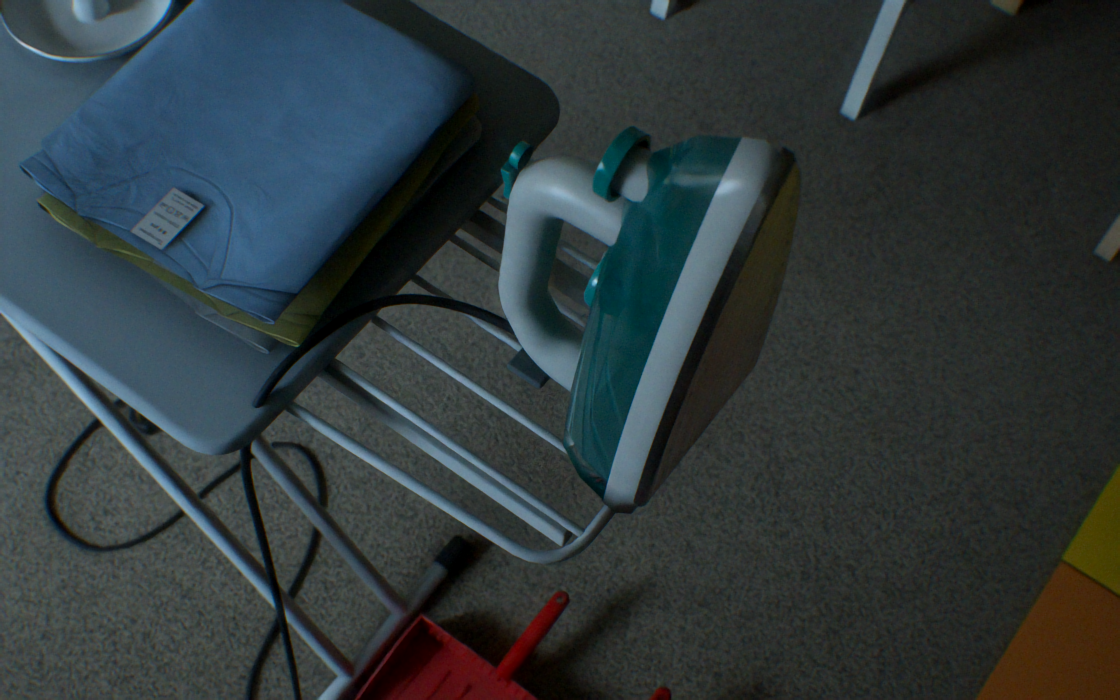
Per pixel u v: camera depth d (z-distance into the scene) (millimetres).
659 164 645
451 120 899
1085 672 1716
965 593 1765
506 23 2190
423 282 896
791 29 2205
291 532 1772
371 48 907
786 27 2206
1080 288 1991
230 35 907
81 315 864
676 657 1712
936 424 1878
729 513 1806
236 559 1562
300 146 869
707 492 1819
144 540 1760
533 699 1637
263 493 1796
